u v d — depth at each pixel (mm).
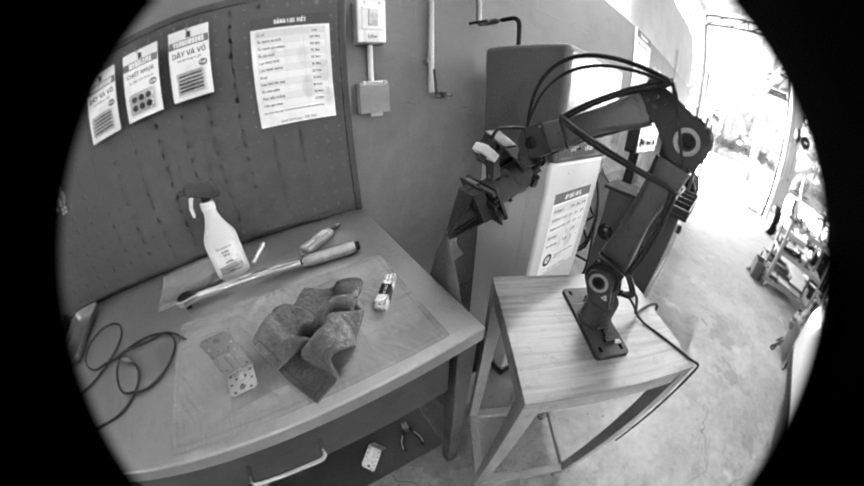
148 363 312
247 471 280
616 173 1828
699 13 3005
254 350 386
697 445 782
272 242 689
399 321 463
